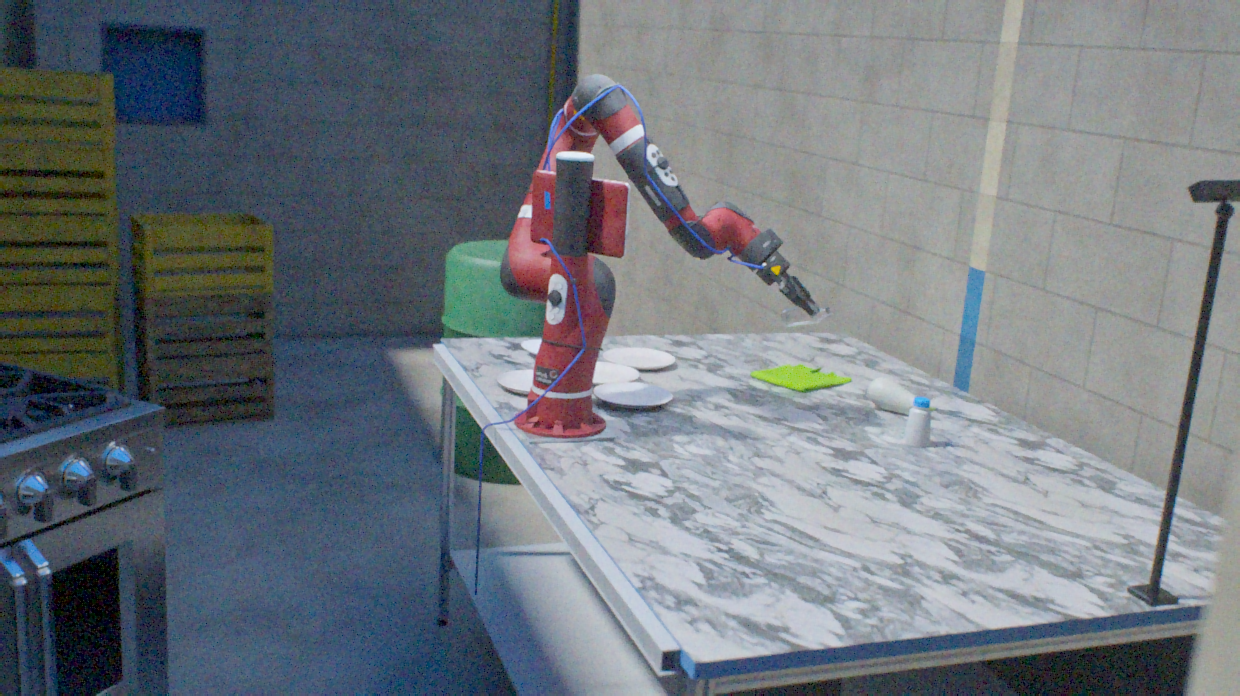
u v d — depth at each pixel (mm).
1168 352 2710
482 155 6952
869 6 3876
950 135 3474
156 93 6479
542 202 2727
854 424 2967
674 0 5434
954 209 3462
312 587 3883
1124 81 2823
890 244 3784
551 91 6946
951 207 3476
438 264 7029
